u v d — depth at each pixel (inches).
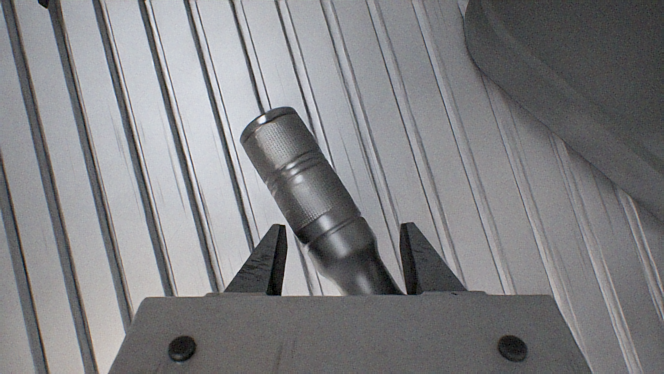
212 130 14.75
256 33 15.06
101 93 14.88
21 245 14.47
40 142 15.05
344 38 15.03
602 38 9.50
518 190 14.52
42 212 14.51
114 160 14.67
